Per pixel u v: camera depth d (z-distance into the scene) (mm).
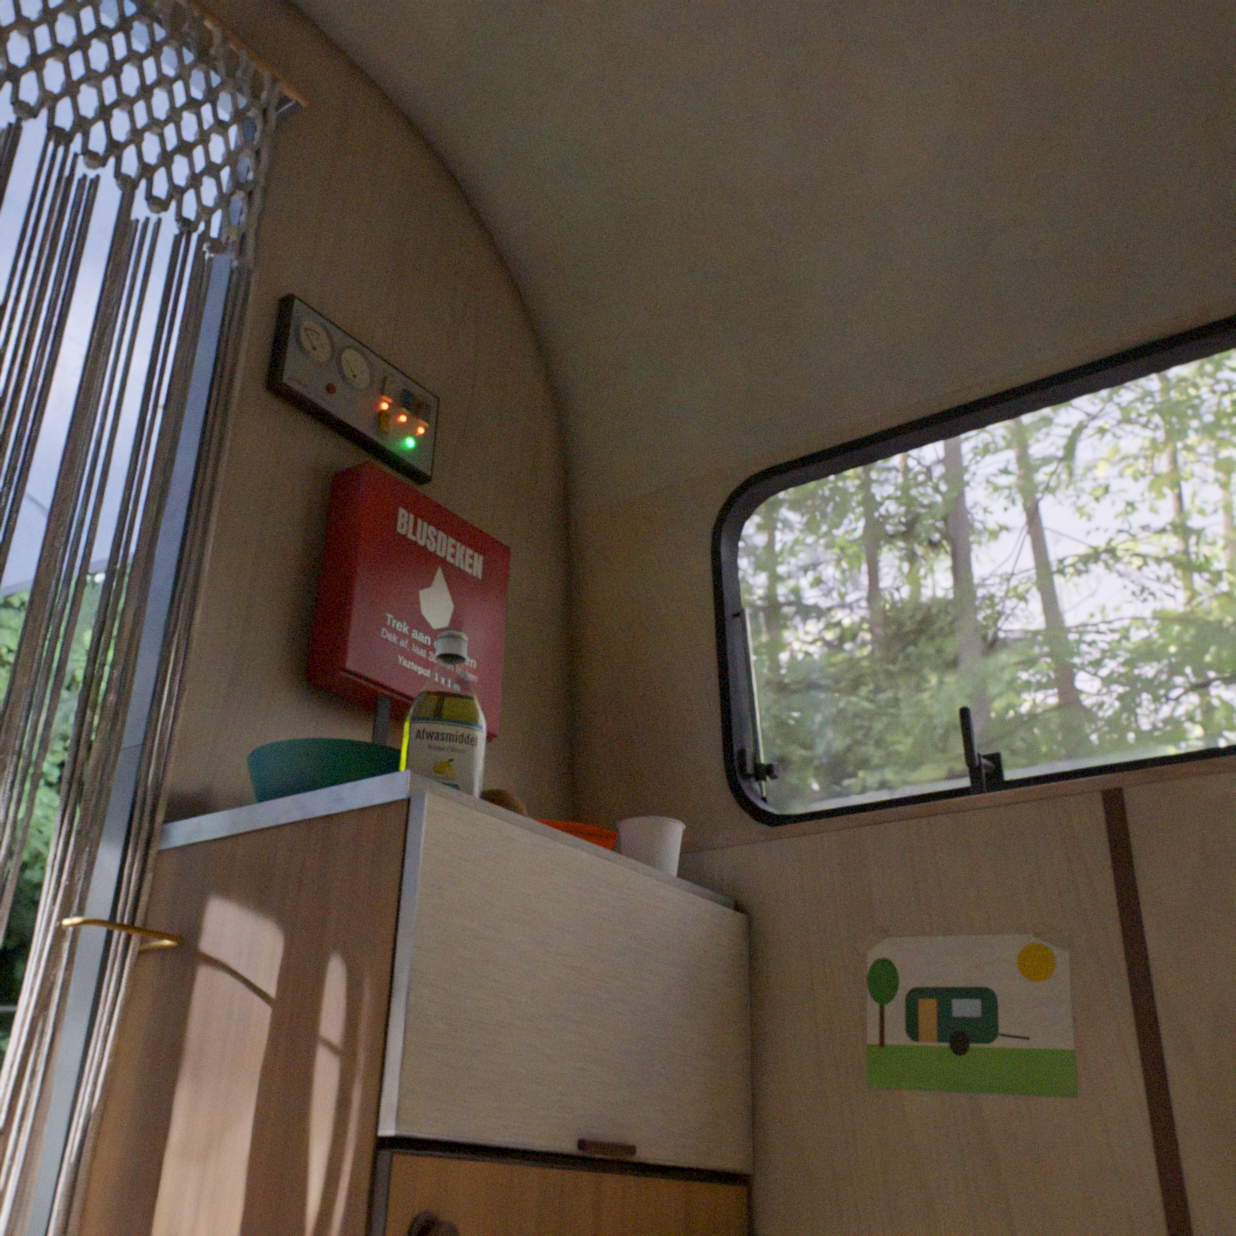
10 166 1292
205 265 1493
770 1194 1380
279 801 1216
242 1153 1086
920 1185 1296
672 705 1850
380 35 1839
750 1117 1415
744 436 1904
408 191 1914
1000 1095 1283
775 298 1898
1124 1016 1245
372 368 1711
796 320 1884
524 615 1908
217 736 1409
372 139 1872
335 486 1635
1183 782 1289
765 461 1871
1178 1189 1169
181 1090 1155
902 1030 1360
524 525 1959
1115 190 1651
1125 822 1305
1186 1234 1154
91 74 1402
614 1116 1226
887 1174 1318
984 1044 1308
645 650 1903
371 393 1707
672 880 1430
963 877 1381
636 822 1526
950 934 1368
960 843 1397
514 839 1199
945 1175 1286
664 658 1880
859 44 1731
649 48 1806
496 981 1136
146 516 1295
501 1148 1146
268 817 1217
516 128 1937
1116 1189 1198
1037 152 1692
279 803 1215
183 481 1468
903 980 1378
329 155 1786
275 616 1515
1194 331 1560
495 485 1923
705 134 1863
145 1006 1224
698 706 1824
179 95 1938
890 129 1766
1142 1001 1238
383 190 1866
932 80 1720
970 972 1341
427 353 1862
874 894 1432
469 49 1848
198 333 1443
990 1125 1279
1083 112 1658
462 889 1127
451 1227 1000
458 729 1277
